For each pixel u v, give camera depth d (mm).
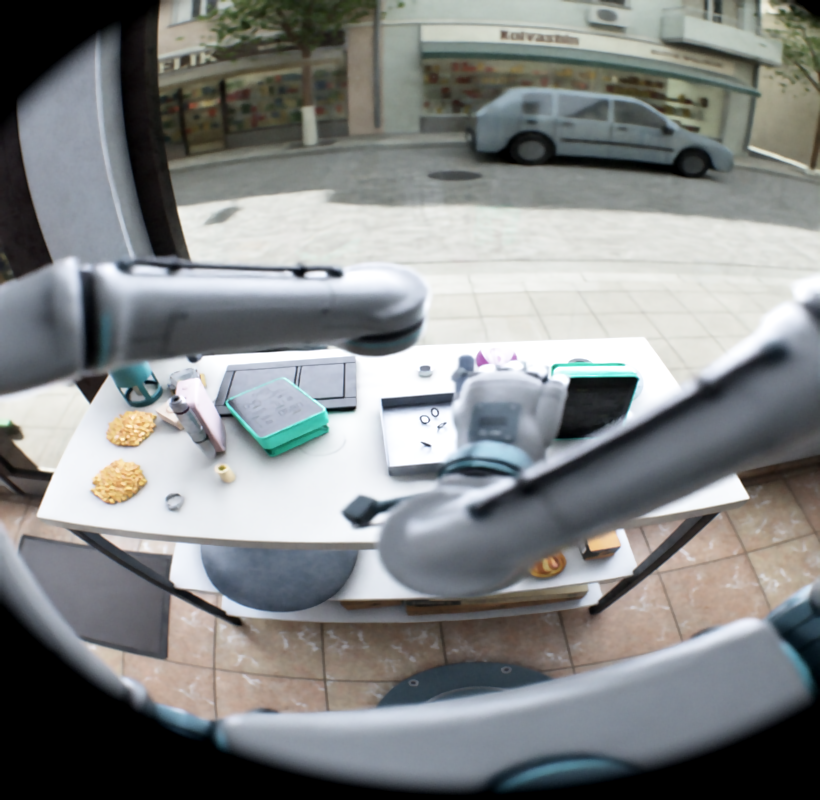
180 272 239
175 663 944
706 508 634
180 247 881
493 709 138
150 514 587
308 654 1070
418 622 1206
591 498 196
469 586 224
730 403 168
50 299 164
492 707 139
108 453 681
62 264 176
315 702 914
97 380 986
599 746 115
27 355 154
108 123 574
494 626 1199
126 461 671
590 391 692
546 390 371
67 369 175
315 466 699
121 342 198
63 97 477
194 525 582
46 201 628
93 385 997
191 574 897
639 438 191
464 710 138
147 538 572
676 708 128
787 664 139
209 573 876
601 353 963
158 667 911
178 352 241
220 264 260
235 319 257
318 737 117
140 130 647
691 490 183
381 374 894
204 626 1098
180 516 592
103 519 561
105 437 713
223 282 253
